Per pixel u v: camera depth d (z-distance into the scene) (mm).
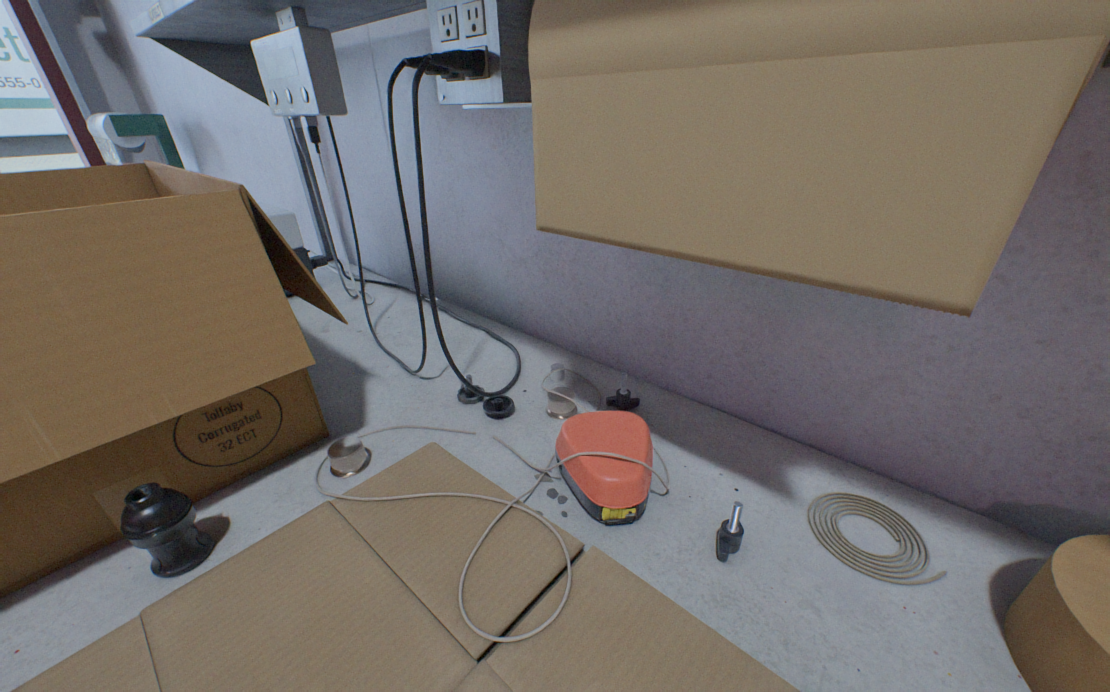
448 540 402
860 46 208
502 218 767
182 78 1638
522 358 727
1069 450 391
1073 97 173
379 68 837
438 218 894
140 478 423
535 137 355
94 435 345
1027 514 429
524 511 429
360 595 358
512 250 781
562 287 734
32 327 324
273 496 472
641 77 282
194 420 442
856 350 475
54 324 331
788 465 500
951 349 420
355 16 714
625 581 359
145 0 1583
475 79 503
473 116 721
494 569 373
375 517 432
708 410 594
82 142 2053
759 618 351
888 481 477
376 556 392
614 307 676
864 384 482
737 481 480
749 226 271
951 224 210
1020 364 391
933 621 347
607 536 421
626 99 293
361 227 1133
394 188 960
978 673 315
